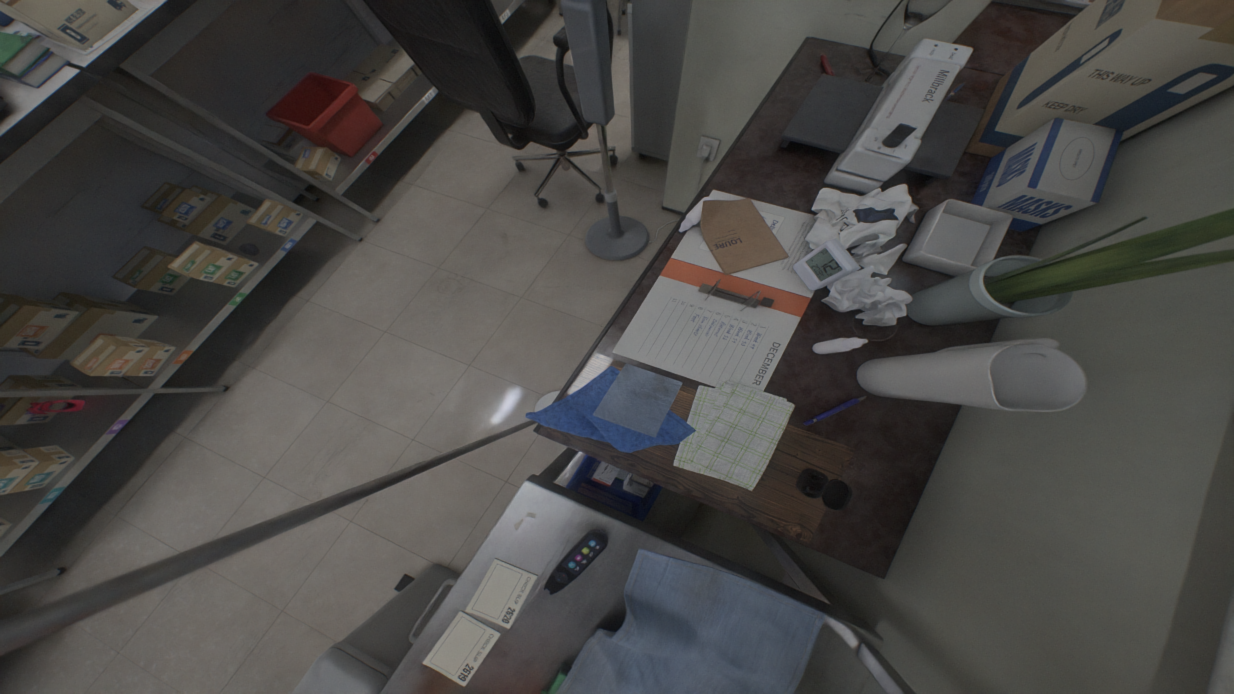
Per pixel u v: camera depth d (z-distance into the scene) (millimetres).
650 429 416
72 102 682
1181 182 348
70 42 664
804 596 337
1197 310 281
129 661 1072
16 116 648
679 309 470
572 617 329
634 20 865
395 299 1332
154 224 1147
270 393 1266
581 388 445
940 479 393
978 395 276
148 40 716
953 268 443
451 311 1305
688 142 955
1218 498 220
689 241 495
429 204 1433
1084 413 309
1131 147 422
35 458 967
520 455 1156
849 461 412
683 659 314
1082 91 390
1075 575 256
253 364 1299
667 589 329
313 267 1390
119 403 1057
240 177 974
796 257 478
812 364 443
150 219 1133
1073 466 294
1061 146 412
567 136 991
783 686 304
